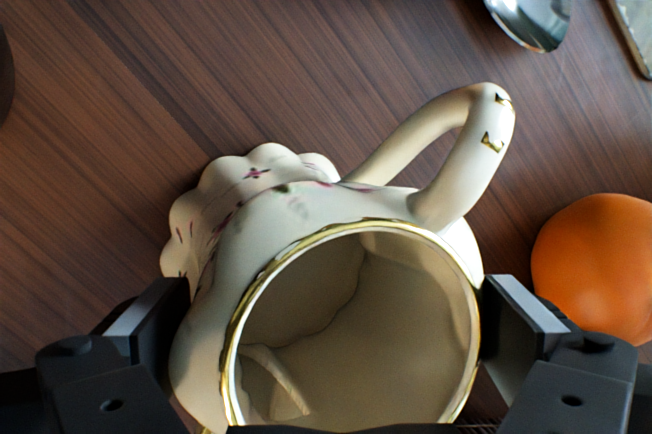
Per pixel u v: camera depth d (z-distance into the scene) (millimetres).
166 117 178
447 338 145
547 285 212
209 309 108
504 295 118
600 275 198
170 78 176
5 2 157
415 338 153
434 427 72
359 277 199
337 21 191
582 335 95
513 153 228
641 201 213
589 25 228
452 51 209
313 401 152
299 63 189
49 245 174
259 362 175
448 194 111
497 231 233
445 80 210
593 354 88
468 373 127
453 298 141
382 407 148
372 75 199
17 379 91
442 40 206
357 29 194
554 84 228
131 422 61
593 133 240
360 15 193
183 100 179
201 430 135
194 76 178
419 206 115
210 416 111
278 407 160
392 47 200
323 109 196
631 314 198
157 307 111
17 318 175
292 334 201
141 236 183
